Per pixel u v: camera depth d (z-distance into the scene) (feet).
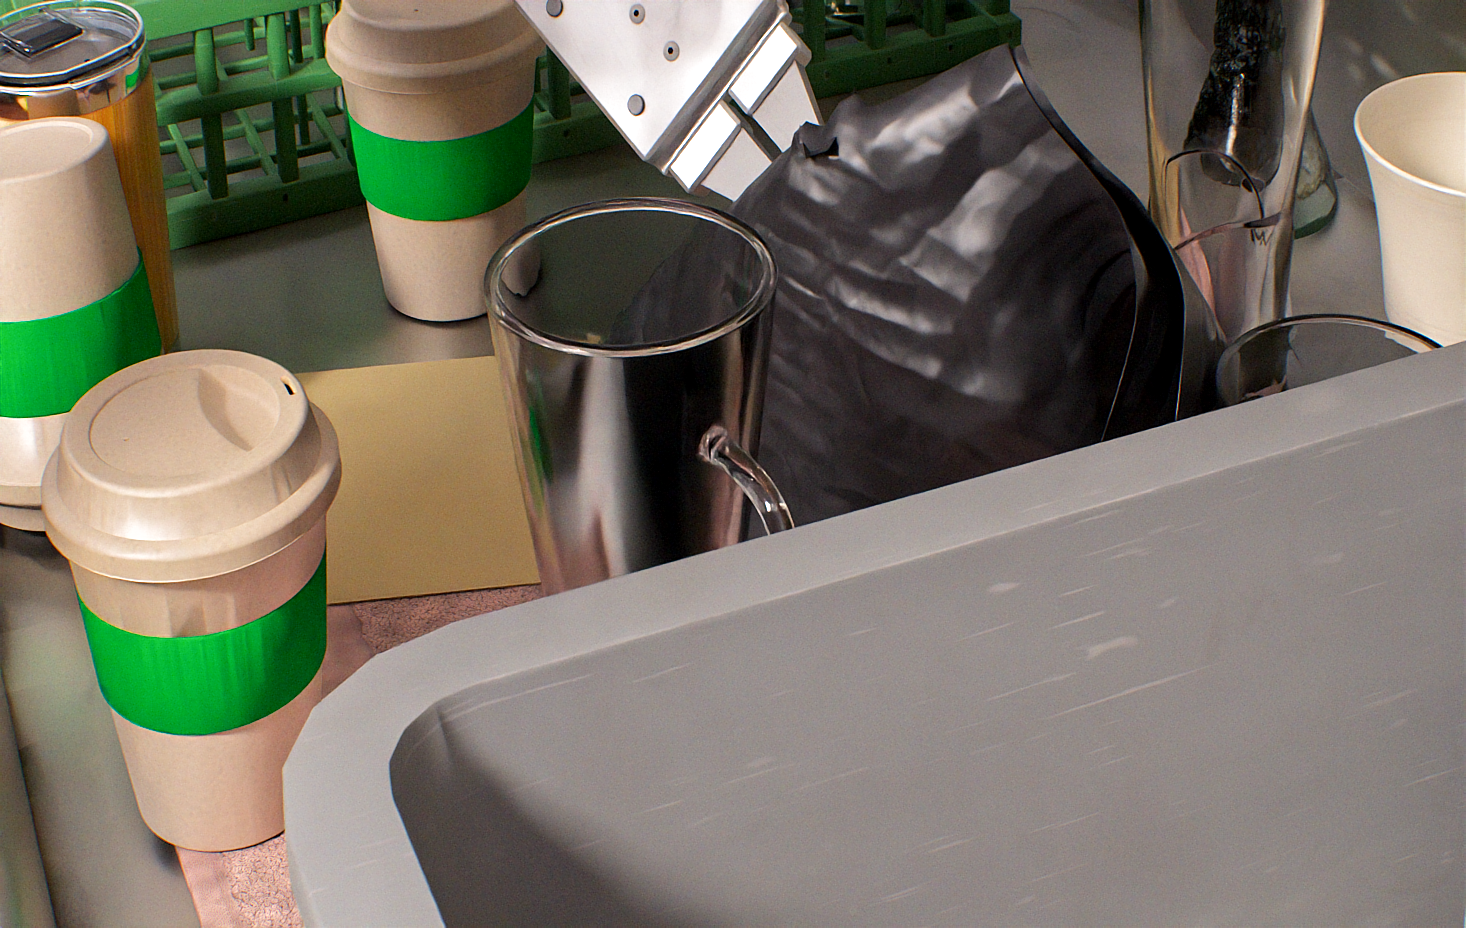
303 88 3.734
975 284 2.683
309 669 2.582
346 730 1.837
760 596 1.960
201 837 2.604
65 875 2.619
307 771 1.800
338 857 1.724
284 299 3.613
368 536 3.077
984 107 2.625
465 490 3.154
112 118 3.228
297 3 3.682
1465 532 2.203
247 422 2.558
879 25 4.101
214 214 3.750
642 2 2.916
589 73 2.930
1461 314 3.029
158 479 2.431
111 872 2.622
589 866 1.952
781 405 2.862
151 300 3.147
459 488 3.158
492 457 3.215
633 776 1.947
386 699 1.866
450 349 3.484
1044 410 2.717
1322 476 2.126
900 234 2.696
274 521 2.448
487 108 3.398
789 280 2.793
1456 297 3.020
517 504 3.125
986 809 2.079
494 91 3.394
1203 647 2.123
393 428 3.279
